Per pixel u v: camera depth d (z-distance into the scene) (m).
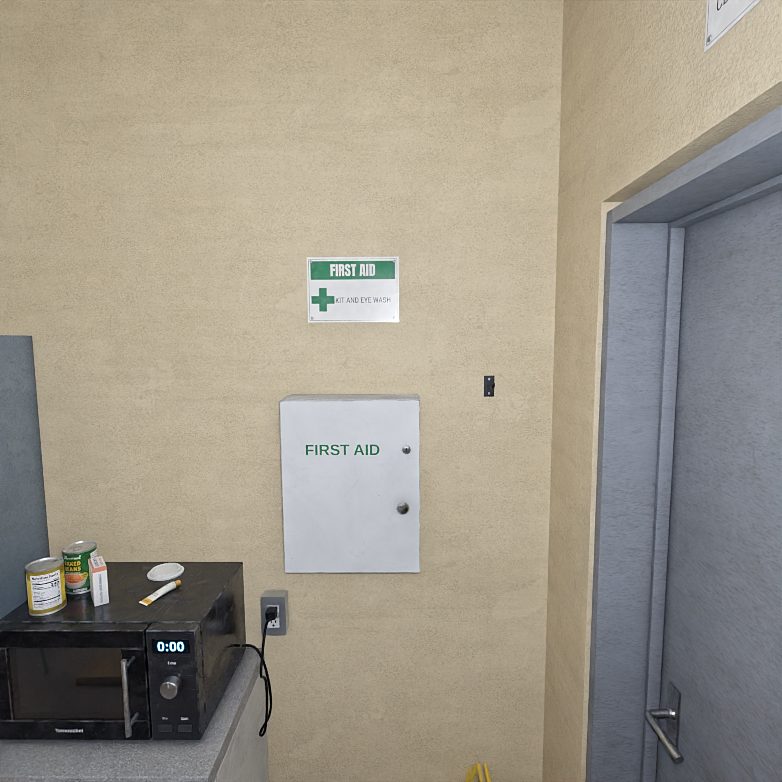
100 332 1.416
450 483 1.450
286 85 1.341
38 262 1.397
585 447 1.174
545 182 1.360
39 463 1.438
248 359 1.419
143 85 1.345
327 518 1.310
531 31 1.320
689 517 1.005
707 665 0.949
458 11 1.317
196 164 1.365
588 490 1.157
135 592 1.272
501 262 1.383
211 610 1.201
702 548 0.963
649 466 1.076
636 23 0.915
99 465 1.456
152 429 1.443
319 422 1.284
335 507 1.307
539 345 1.406
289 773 1.552
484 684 1.514
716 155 0.688
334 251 1.385
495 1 1.313
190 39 1.332
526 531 1.463
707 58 0.707
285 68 1.337
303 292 1.398
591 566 1.160
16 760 1.102
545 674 1.504
